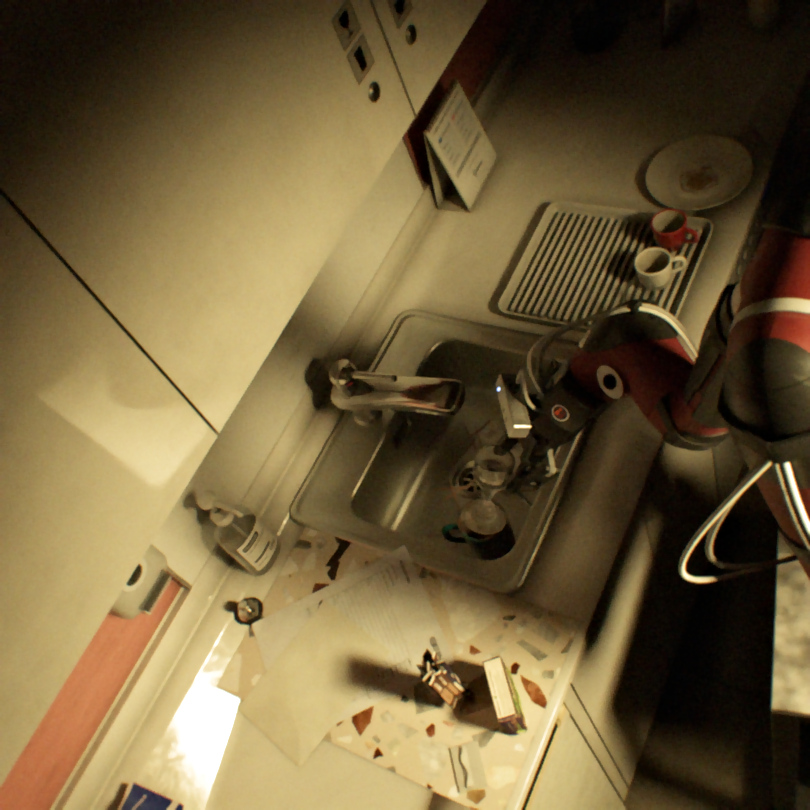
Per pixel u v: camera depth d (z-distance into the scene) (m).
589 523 1.468
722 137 1.794
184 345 0.968
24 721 0.895
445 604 1.466
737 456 2.200
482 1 1.324
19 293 0.789
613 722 1.730
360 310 1.797
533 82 2.081
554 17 2.184
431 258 1.883
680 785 2.039
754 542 2.279
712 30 1.997
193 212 0.938
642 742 1.992
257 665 1.507
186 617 1.556
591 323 1.664
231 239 0.993
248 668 1.509
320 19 1.038
